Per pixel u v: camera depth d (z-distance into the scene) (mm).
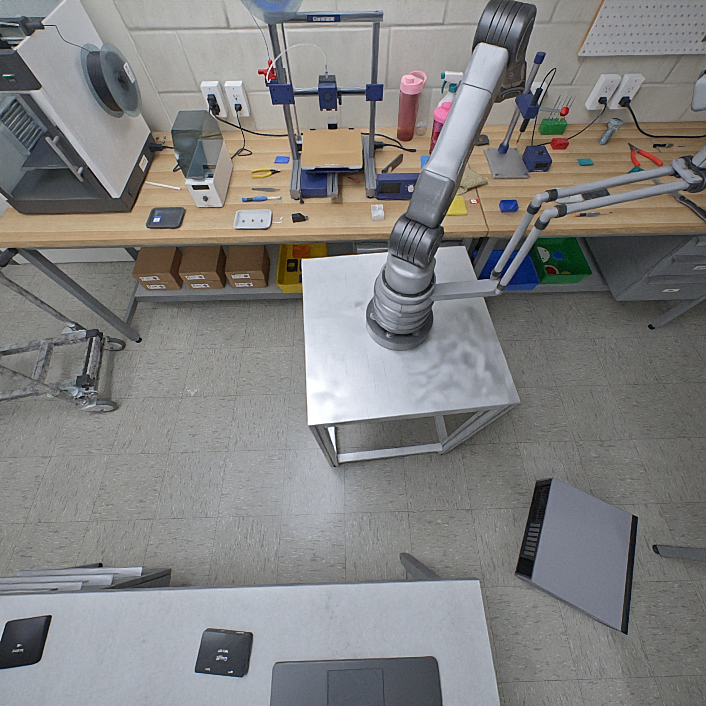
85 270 2250
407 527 1518
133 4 1152
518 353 1939
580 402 1797
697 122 1552
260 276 1865
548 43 1281
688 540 1490
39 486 1607
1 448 1693
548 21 1223
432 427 1735
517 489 1592
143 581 1064
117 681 617
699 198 1302
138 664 628
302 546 1485
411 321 860
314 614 663
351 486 1602
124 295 2149
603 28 1227
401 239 675
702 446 1684
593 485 1600
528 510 1550
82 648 640
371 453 1541
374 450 1548
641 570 1438
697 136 1477
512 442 1697
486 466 1643
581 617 1362
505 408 948
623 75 1384
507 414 1767
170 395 1824
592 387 1837
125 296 2145
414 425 1741
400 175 1227
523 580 1414
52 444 1701
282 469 1640
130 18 1184
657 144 1448
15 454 1679
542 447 1685
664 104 1488
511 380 920
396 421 1751
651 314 2064
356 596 676
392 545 1485
